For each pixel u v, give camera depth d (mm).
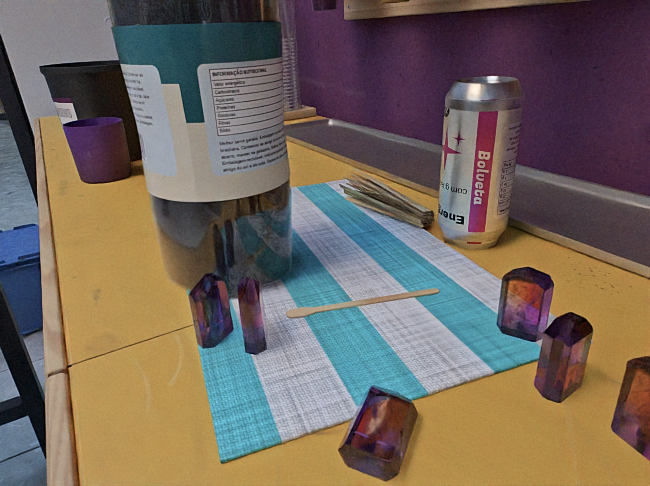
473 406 236
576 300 318
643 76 479
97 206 542
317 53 1014
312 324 302
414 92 776
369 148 727
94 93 665
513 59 601
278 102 309
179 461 214
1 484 1273
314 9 728
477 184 365
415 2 698
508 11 592
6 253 1857
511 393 243
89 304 344
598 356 266
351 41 895
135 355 286
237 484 202
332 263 379
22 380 1205
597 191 491
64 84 659
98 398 254
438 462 207
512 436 218
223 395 248
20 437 1416
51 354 293
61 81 658
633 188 513
